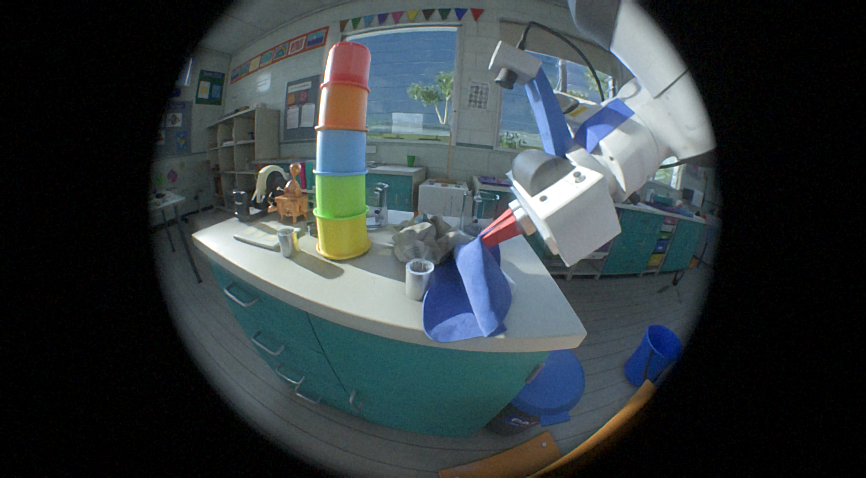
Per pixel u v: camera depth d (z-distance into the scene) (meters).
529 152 0.164
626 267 1.264
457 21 1.392
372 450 0.319
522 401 0.313
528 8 1.238
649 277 1.264
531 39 1.339
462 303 0.216
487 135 1.694
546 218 0.109
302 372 0.334
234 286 0.270
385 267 0.281
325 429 0.351
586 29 0.081
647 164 0.095
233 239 0.271
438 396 0.259
